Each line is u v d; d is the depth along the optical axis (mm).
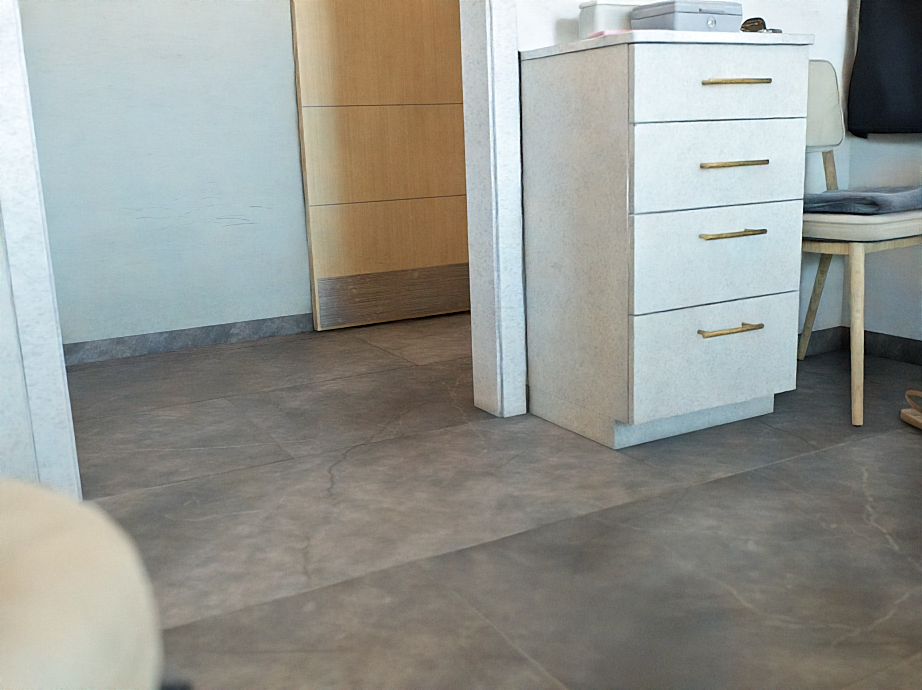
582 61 1916
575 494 1762
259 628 1319
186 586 1454
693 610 1320
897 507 1644
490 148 2132
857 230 2010
